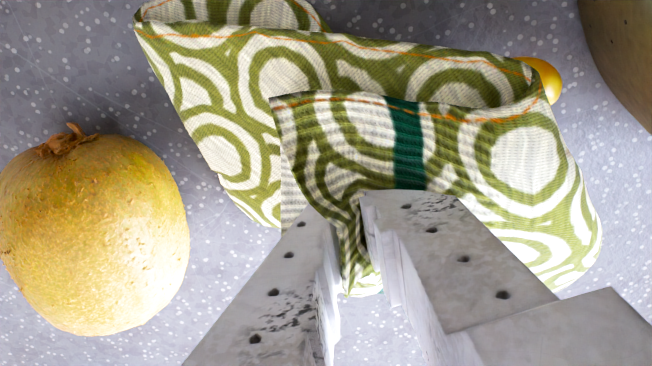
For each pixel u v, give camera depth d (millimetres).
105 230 119
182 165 152
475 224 87
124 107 143
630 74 102
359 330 185
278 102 98
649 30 88
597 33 113
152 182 128
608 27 105
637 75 99
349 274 102
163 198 131
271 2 125
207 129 128
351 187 105
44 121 147
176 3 126
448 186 97
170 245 133
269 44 113
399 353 191
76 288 121
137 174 125
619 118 140
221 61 118
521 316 54
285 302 79
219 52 117
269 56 114
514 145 87
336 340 95
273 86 118
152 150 150
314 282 82
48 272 119
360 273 106
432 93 101
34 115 146
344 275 100
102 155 123
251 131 126
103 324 129
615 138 143
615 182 150
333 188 104
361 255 108
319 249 90
